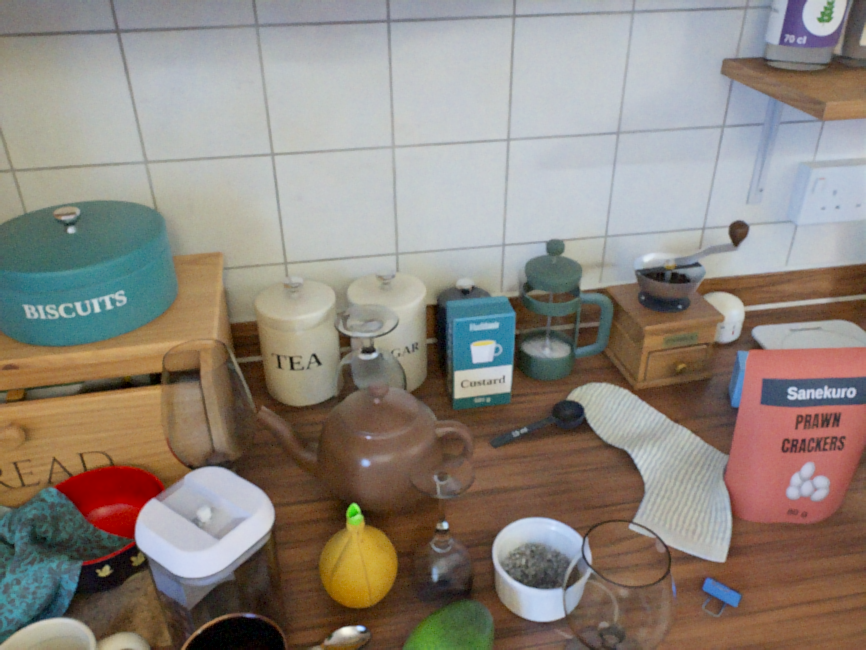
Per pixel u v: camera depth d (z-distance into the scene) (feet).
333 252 3.309
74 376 2.456
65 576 2.163
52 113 2.816
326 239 3.272
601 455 2.895
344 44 2.877
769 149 3.402
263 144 3.015
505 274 3.523
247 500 2.005
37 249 2.427
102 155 2.926
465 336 2.955
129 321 2.493
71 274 2.321
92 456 2.513
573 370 3.385
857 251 3.824
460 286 3.200
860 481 2.765
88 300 2.381
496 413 3.121
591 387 3.250
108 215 2.663
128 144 2.922
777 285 3.800
